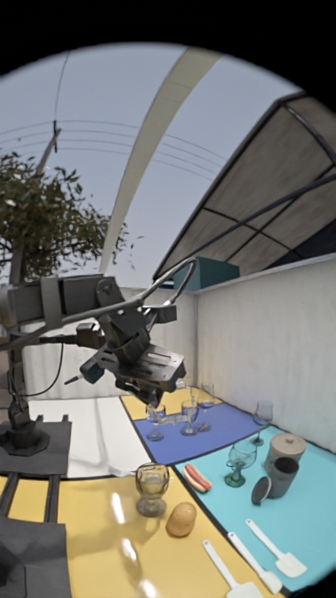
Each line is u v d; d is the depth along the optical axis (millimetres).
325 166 464
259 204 1285
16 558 104
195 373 1426
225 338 1108
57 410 988
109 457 599
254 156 759
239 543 187
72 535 243
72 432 762
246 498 333
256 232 1750
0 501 258
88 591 86
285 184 922
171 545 229
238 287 961
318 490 230
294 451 360
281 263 2346
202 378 1384
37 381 1121
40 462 474
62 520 285
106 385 1266
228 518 281
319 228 1332
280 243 1850
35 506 308
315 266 477
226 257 2335
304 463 377
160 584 117
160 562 181
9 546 130
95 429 808
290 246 1890
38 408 984
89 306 177
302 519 169
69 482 441
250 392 900
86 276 168
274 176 875
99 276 177
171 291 1326
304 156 507
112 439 728
